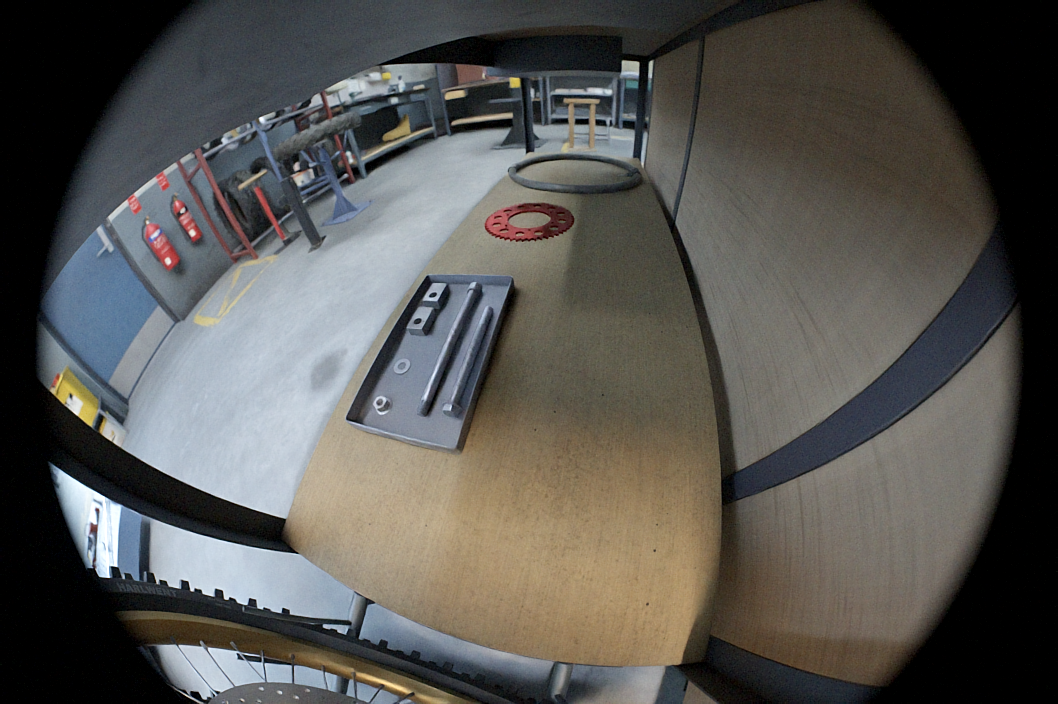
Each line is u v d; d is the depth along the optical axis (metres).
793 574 0.146
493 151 2.316
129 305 0.698
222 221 1.340
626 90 3.020
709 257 0.521
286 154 1.001
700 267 0.574
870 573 0.063
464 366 0.430
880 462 0.098
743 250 0.375
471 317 0.526
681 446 0.348
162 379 0.815
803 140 0.175
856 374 0.144
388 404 0.412
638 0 0.078
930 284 0.060
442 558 0.279
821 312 0.199
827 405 0.179
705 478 0.314
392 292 0.965
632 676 0.267
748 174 0.326
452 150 2.603
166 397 0.723
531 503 0.321
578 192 0.877
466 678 0.250
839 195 0.146
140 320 0.827
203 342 0.960
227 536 0.172
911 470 0.065
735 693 0.083
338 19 0.058
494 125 3.883
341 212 1.637
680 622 0.204
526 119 1.208
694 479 0.316
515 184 0.989
